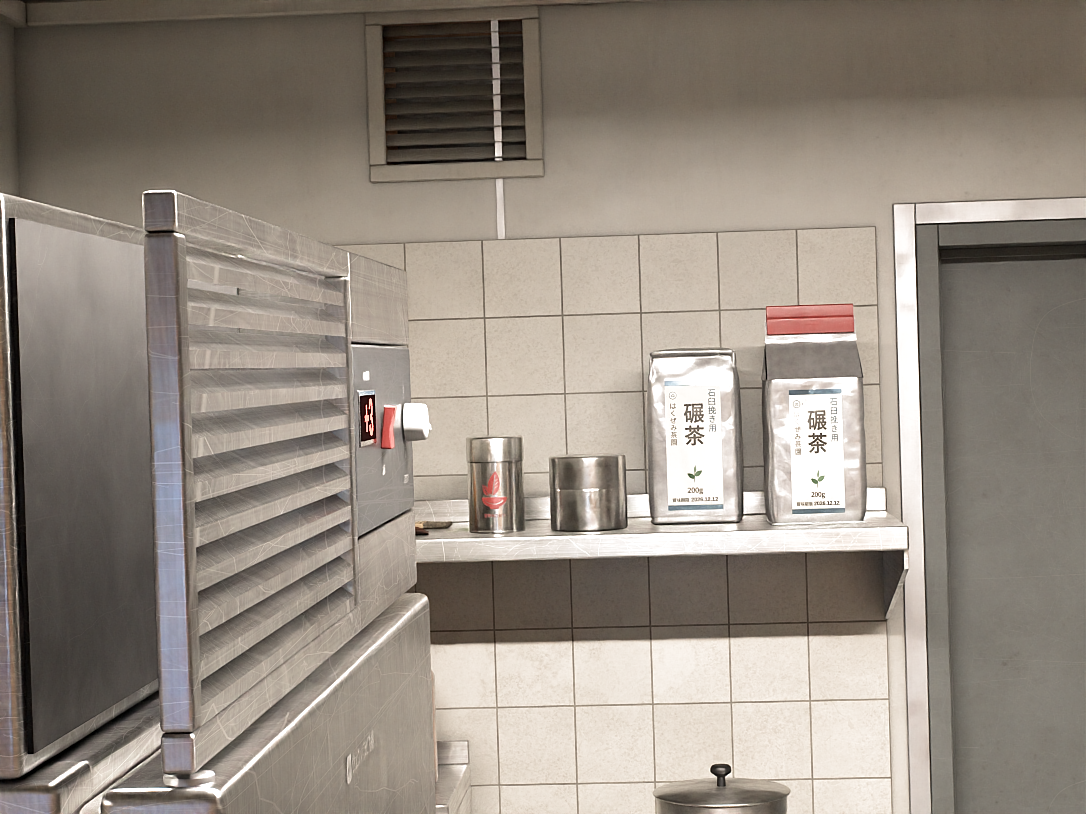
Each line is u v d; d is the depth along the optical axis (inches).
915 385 106.12
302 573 36.72
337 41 107.68
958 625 109.74
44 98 108.62
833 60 106.22
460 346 107.40
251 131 108.02
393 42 108.03
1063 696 109.49
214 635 30.49
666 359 101.13
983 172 105.88
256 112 107.99
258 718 33.80
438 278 107.40
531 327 107.17
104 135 108.47
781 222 106.52
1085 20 105.45
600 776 107.39
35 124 108.67
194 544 28.41
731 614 106.84
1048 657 109.50
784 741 106.81
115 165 108.47
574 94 107.02
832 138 106.29
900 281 106.07
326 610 39.48
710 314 106.62
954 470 109.60
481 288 107.28
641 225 106.94
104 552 32.29
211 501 31.07
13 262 28.37
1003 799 109.77
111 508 32.77
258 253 33.75
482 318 107.31
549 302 107.09
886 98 106.10
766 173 106.52
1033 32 105.61
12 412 28.28
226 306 31.50
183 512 28.04
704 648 106.96
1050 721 109.55
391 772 44.52
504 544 97.18
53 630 29.55
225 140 108.11
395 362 49.58
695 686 107.02
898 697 106.62
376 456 45.96
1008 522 109.49
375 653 42.77
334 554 40.20
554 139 107.12
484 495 99.26
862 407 98.47
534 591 107.41
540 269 107.09
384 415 46.67
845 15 106.14
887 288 106.27
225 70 108.04
